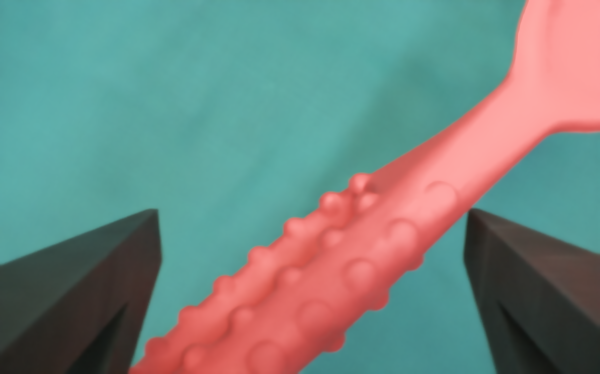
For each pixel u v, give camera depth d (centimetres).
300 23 29.3
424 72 28.9
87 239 12.5
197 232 28.6
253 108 29.0
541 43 14.6
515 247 12.1
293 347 12.5
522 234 12.7
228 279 16.2
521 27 14.6
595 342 9.4
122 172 28.9
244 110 29.0
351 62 29.1
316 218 16.3
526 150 14.2
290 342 12.4
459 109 28.8
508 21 29.0
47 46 29.5
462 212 13.7
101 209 28.8
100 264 11.6
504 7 29.1
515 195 28.4
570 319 10.1
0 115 29.3
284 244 16.3
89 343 11.4
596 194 28.3
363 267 12.7
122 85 29.3
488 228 13.2
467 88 28.8
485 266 13.5
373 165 28.7
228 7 29.4
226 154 28.9
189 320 15.9
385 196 13.6
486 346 27.9
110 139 29.1
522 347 12.4
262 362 12.3
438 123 28.7
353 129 28.8
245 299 16.1
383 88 28.9
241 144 28.9
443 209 13.3
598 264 11.3
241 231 28.6
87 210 28.8
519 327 12.6
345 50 29.1
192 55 29.3
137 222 13.5
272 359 12.3
